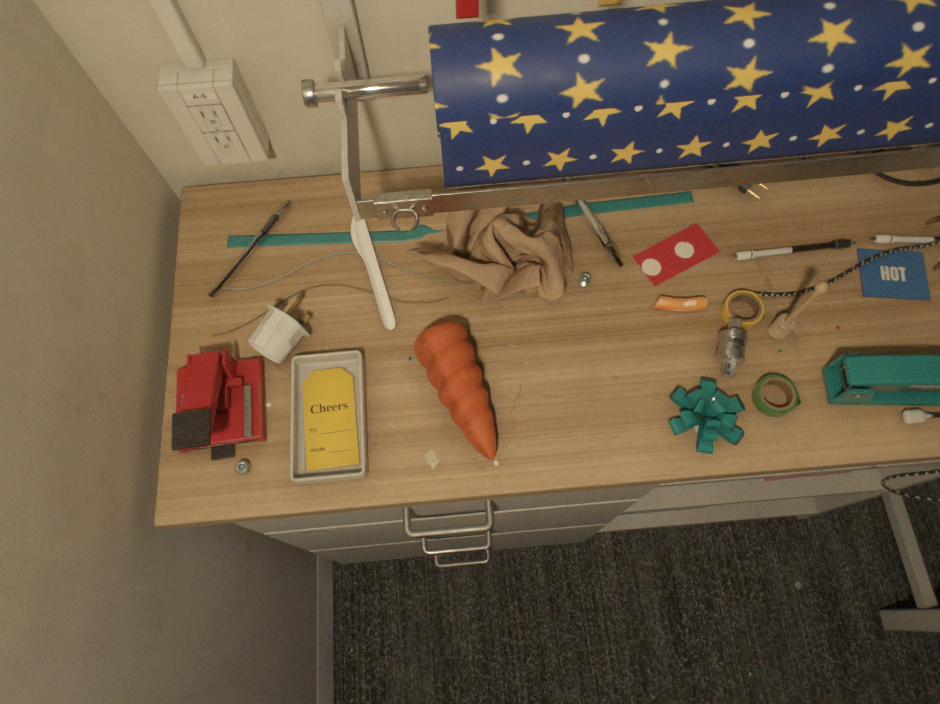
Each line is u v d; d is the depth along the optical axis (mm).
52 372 571
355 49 651
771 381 707
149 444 730
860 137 632
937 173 807
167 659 731
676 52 544
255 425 699
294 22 636
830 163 605
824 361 725
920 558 1342
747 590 1486
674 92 561
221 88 659
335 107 742
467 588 1501
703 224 791
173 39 628
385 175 827
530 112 566
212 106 678
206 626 838
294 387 710
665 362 729
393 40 665
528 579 1505
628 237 787
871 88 575
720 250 777
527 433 705
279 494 688
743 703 1407
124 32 632
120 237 708
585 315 752
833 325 740
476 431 668
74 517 584
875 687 1413
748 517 1447
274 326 699
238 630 945
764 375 721
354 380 725
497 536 1196
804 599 1477
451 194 597
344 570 1522
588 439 701
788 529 1531
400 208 605
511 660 1447
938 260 766
